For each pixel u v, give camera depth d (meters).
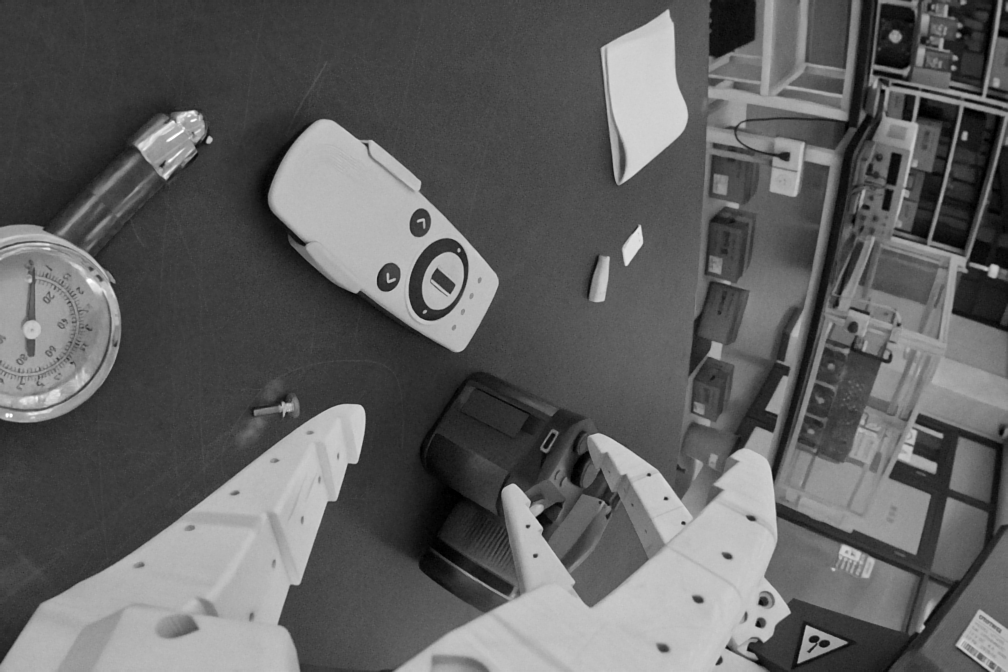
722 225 2.347
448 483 0.334
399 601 0.377
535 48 0.311
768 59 1.528
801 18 1.767
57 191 0.153
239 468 0.244
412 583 0.382
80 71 0.146
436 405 0.343
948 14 4.585
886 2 1.284
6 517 0.162
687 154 0.523
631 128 0.406
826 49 4.366
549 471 0.306
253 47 0.189
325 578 0.310
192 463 0.223
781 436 2.252
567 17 0.323
